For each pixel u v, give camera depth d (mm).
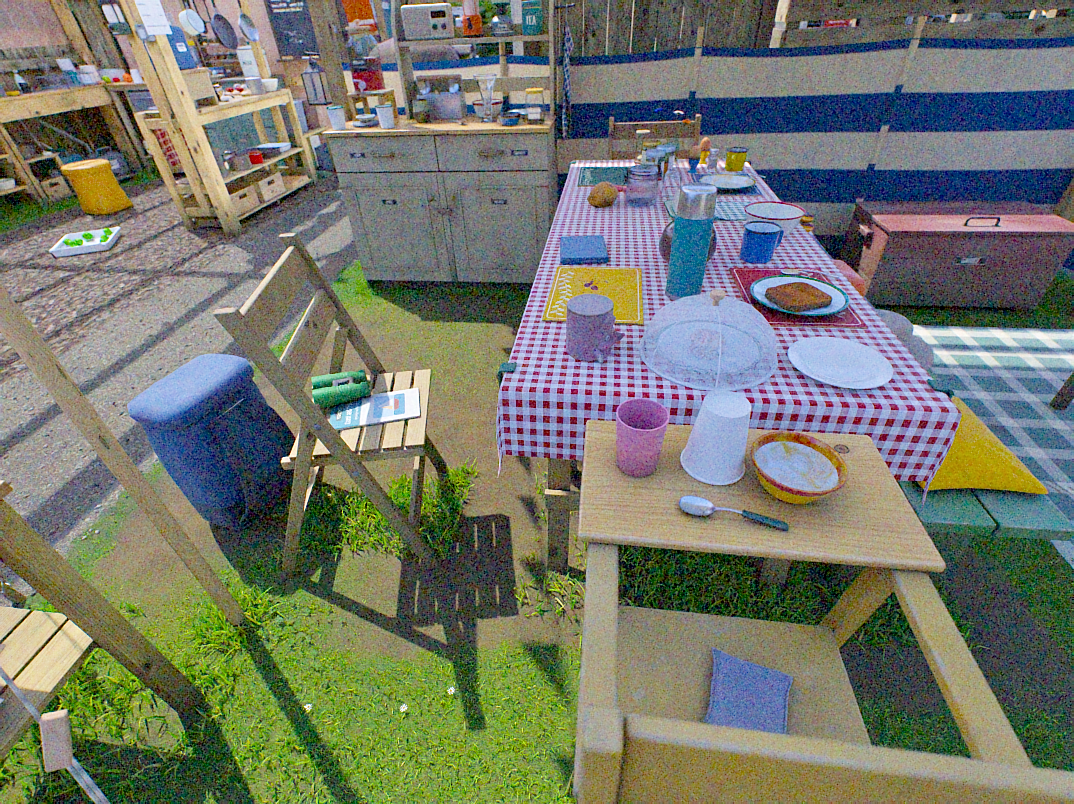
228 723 1164
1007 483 1023
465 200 2616
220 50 5369
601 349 938
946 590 1353
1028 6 2336
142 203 4840
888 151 2661
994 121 2502
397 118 2754
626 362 955
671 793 406
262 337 1010
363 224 2772
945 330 2400
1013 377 2085
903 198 2776
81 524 1660
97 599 936
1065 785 333
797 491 631
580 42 2670
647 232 1513
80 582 903
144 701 1210
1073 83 2375
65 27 5346
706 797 401
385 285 3047
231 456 1406
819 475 699
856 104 2573
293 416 2078
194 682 1241
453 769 1074
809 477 706
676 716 671
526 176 2502
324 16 2533
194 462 1402
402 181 2600
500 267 2819
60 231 4232
